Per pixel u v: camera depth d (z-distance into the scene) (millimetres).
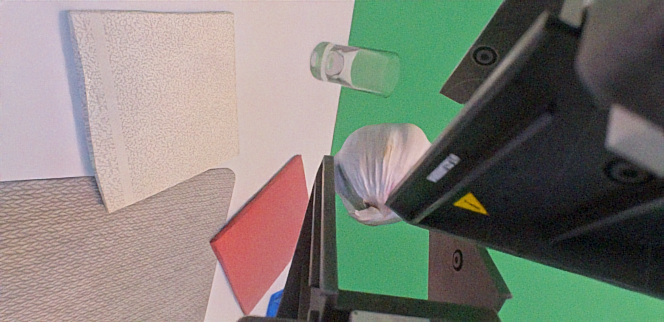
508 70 64
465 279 133
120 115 291
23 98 252
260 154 498
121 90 287
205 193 423
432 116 573
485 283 120
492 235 103
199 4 350
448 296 144
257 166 499
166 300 417
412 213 124
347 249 701
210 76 359
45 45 254
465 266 134
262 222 518
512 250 97
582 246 89
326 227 124
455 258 142
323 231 121
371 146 155
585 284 513
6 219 260
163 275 403
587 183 77
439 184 104
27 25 242
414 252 633
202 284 464
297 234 624
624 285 79
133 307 379
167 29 308
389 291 673
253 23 418
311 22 513
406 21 565
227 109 391
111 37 270
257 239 520
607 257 84
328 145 663
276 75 480
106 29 266
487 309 112
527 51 60
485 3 507
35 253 283
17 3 235
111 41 271
